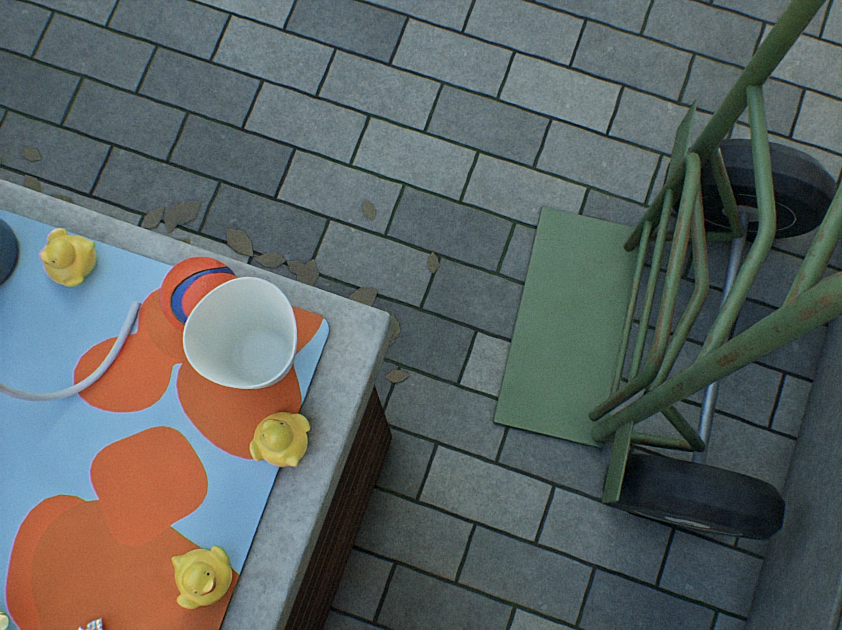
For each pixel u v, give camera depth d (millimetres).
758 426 1641
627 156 1740
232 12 1800
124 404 823
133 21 1797
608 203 1722
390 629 1575
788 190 1472
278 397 824
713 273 1695
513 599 1584
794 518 1520
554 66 1776
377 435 1337
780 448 1633
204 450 815
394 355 1667
